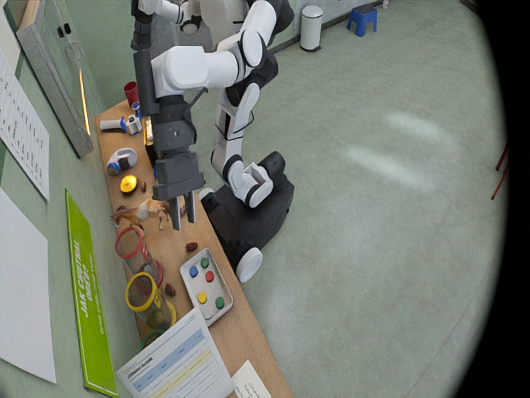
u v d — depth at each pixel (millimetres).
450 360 1230
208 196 1779
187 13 1304
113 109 1509
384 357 1326
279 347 1445
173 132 499
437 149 2058
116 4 2052
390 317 1434
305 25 2954
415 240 1663
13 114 464
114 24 2125
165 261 932
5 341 248
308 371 1356
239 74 662
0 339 241
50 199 526
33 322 316
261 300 1604
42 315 343
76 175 774
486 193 1749
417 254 1609
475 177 1847
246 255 1563
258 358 727
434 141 2110
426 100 2408
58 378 326
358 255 1674
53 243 471
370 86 2618
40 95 672
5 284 287
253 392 679
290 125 2437
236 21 904
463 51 2843
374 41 3105
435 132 2165
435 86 2512
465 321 1318
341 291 1565
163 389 569
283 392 671
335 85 2690
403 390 1217
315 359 1383
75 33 1906
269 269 1707
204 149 2407
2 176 367
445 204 1769
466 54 2803
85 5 1933
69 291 465
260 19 723
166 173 509
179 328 547
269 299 1601
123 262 950
